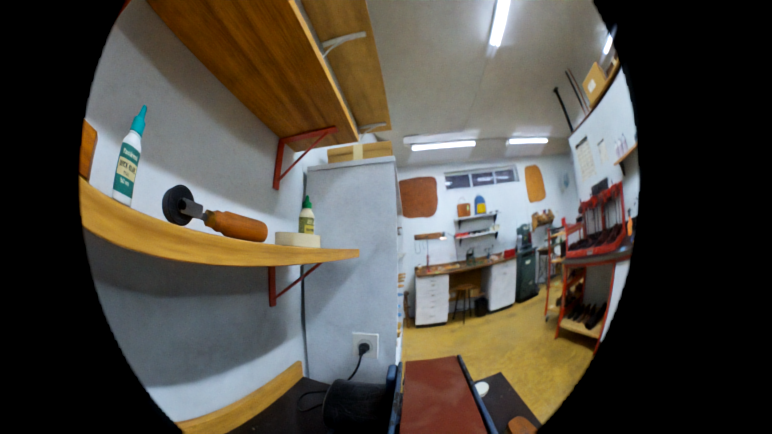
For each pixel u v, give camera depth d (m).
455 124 2.487
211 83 0.280
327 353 0.487
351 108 1.442
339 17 0.753
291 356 0.436
